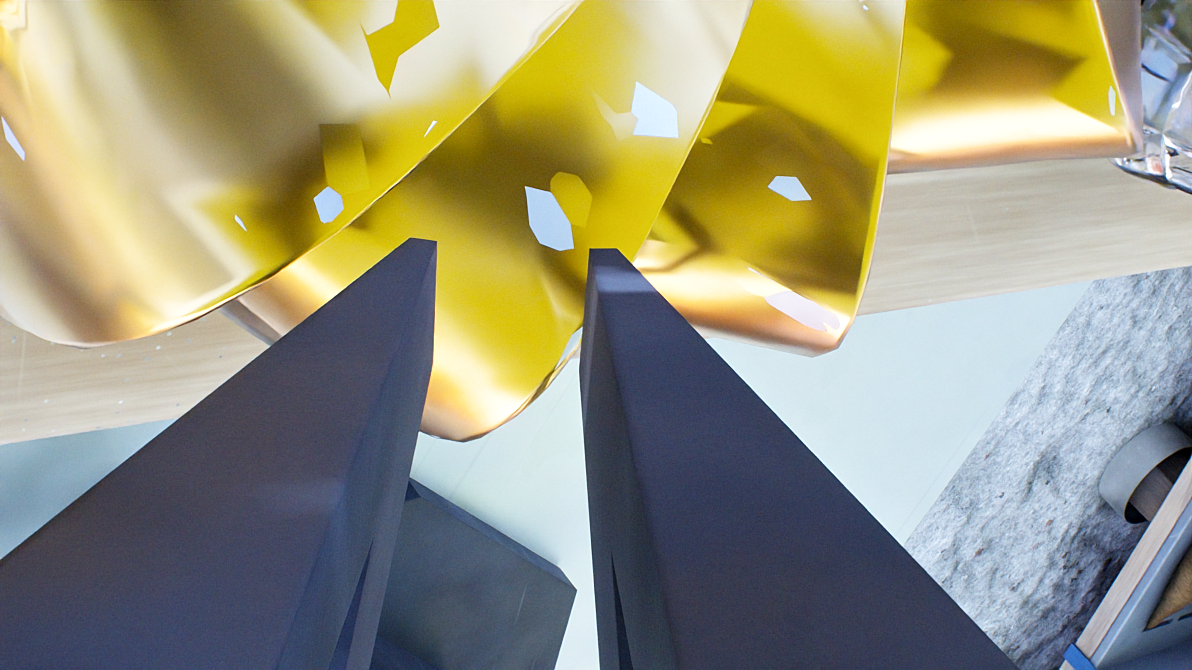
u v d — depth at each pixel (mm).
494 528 624
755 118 211
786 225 217
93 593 96
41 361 320
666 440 110
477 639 638
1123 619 2404
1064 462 2351
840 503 106
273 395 112
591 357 128
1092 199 447
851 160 212
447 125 176
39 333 193
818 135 211
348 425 110
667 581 100
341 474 106
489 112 194
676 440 110
